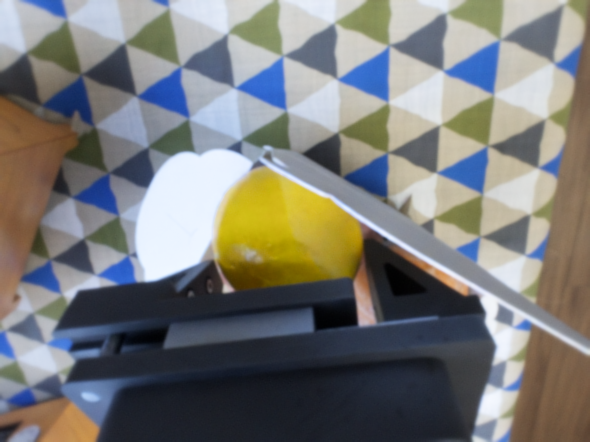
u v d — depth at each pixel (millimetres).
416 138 253
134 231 286
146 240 202
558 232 1065
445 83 240
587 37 879
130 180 271
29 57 242
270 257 129
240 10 228
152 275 202
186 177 185
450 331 84
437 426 72
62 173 271
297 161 149
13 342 332
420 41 231
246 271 134
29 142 212
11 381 350
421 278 131
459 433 71
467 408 100
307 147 258
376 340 86
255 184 144
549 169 256
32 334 327
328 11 227
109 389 91
